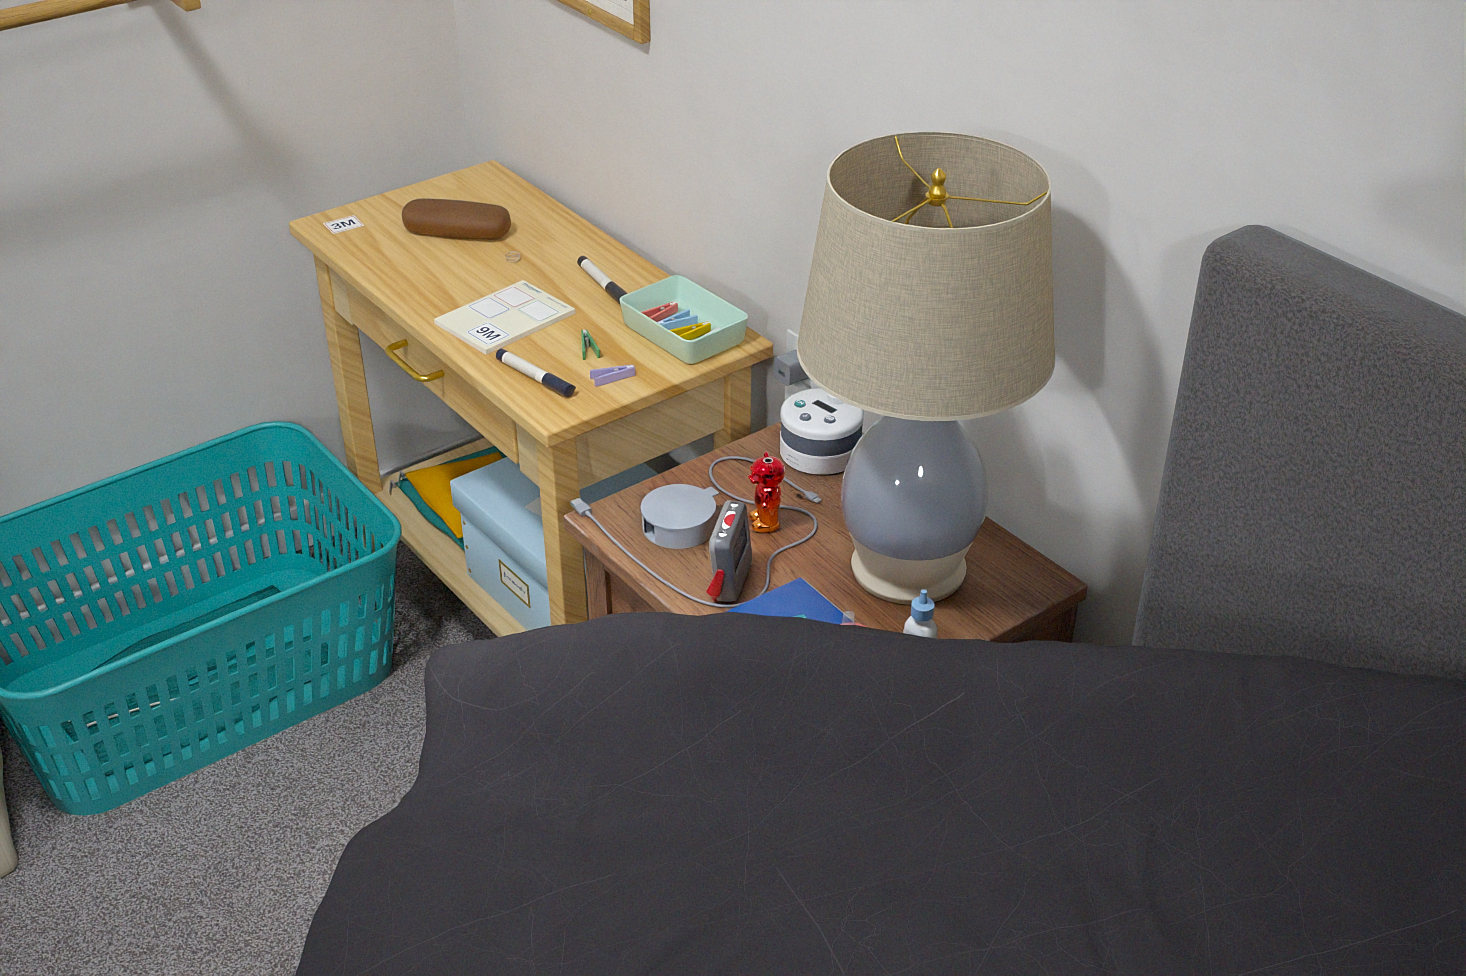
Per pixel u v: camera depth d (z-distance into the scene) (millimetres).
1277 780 1163
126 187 2442
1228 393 1504
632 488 2022
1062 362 1818
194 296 2591
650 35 2223
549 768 1289
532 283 2341
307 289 2708
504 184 2589
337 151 2624
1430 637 1422
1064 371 1820
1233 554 1570
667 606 1848
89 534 2650
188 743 2543
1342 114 1430
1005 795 1200
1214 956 1114
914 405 1620
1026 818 1190
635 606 1968
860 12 1874
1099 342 1762
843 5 1893
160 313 2569
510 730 1309
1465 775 1146
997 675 1218
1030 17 1674
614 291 2291
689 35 2152
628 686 1287
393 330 2372
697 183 2261
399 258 2399
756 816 1214
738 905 1146
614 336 2227
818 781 1229
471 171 2625
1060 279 1774
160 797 2465
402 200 2545
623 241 2474
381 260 2394
